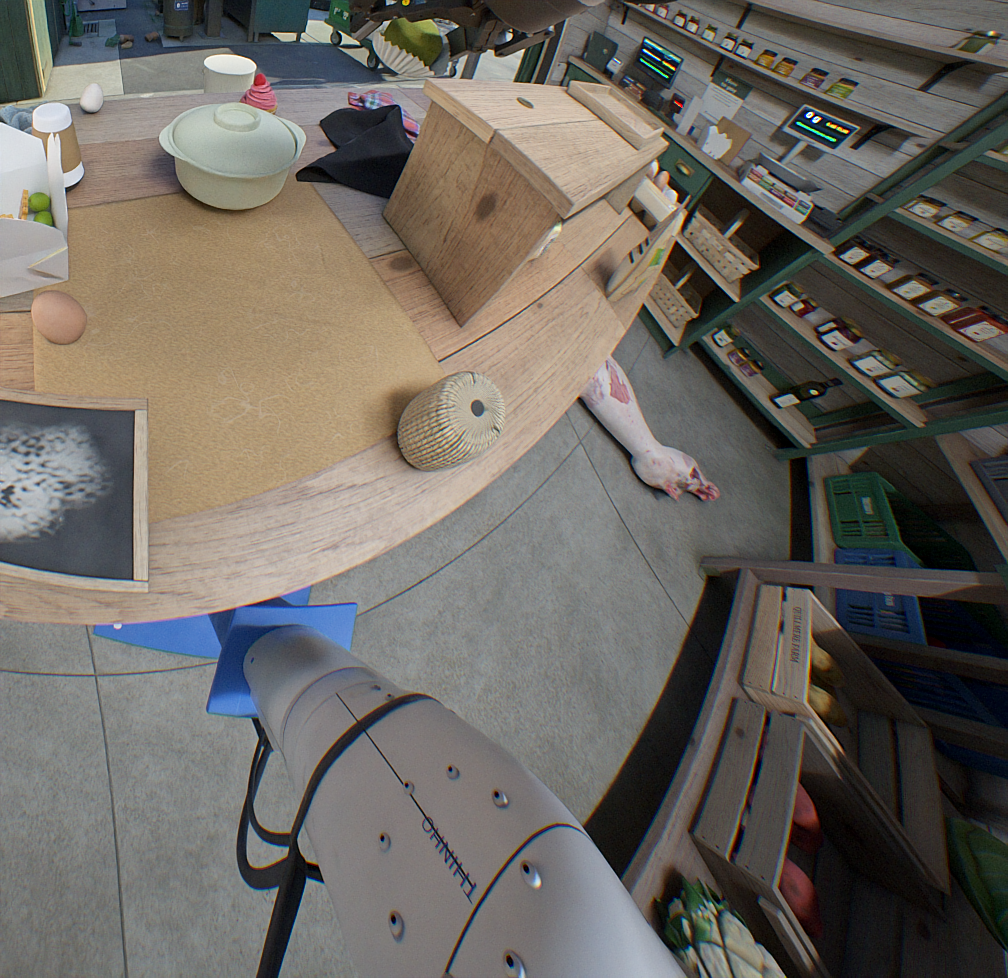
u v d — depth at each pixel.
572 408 0.599
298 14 3.357
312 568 0.134
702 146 0.471
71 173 0.441
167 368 0.277
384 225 0.406
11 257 0.288
